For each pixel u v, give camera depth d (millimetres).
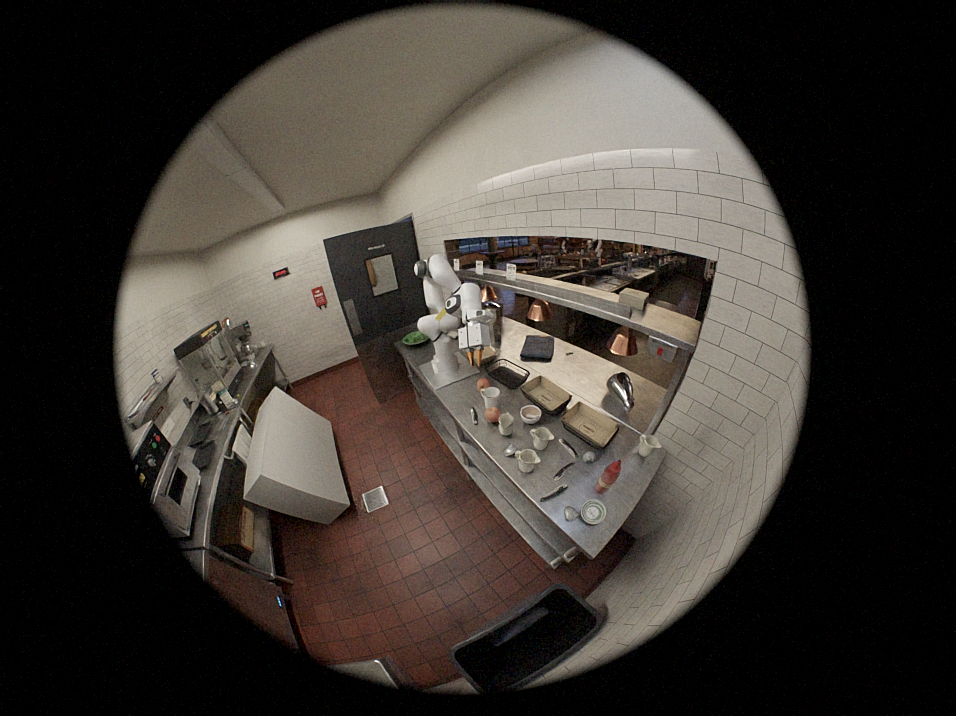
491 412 1003
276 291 2580
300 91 380
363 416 2487
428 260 1129
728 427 406
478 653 358
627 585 439
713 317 424
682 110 185
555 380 1243
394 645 503
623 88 280
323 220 2589
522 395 1178
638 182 472
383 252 2076
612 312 794
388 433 2227
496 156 919
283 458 1173
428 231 1912
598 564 858
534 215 923
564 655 198
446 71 529
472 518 1372
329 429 2073
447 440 1793
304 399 2871
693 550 260
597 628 258
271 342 2769
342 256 1840
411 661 403
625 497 575
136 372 477
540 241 12606
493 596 833
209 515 494
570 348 1518
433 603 810
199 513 460
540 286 1096
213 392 1307
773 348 232
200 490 593
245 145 527
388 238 2052
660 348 630
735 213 239
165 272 908
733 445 380
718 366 437
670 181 377
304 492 1097
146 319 649
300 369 3183
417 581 953
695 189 320
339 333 3377
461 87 681
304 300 2880
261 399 2248
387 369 2557
